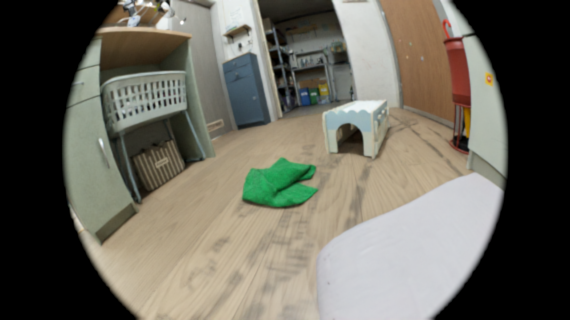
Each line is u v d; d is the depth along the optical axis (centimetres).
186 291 16.7
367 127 50.3
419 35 59.6
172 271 20.7
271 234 31.1
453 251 5.6
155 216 41.2
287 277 20.5
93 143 25.3
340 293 9.0
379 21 111.4
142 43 46.2
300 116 187.9
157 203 50.3
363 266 10.0
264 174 47.7
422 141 53.9
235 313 13.9
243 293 17.9
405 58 94.8
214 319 12.2
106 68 38.6
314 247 25.7
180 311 11.9
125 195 38.4
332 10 251.7
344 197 37.6
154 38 49.5
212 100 168.2
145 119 53.0
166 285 16.7
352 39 132.0
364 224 14.2
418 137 58.9
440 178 29.5
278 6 242.3
